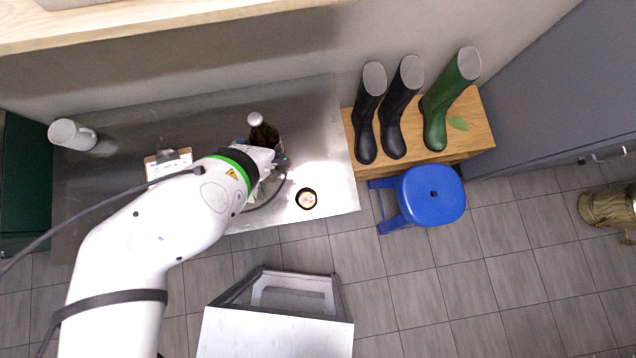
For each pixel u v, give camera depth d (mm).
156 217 266
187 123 832
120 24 293
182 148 816
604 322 1396
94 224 772
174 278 1451
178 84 787
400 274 1449
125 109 843
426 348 1376
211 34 619
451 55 899
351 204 779
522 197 1528
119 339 267
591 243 1475
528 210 1513
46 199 825
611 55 688
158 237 271
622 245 1472
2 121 742
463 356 1368
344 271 1453
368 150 1059
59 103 775
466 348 1375
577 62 773
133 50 625
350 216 1512
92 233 317
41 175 823
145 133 827
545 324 1395
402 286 1436
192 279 1450
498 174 1208
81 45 584
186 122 833
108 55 626
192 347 1383
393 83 885
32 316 1417
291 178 796
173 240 271
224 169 349
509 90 1038
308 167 802
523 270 1449
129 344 271
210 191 300
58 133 772
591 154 993
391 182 1228
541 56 881
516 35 850
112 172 802
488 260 1460
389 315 1408
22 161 775
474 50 821
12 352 1384
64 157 813
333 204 780
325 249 1477
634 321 1396
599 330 1388
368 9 629
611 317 1400
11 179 739
